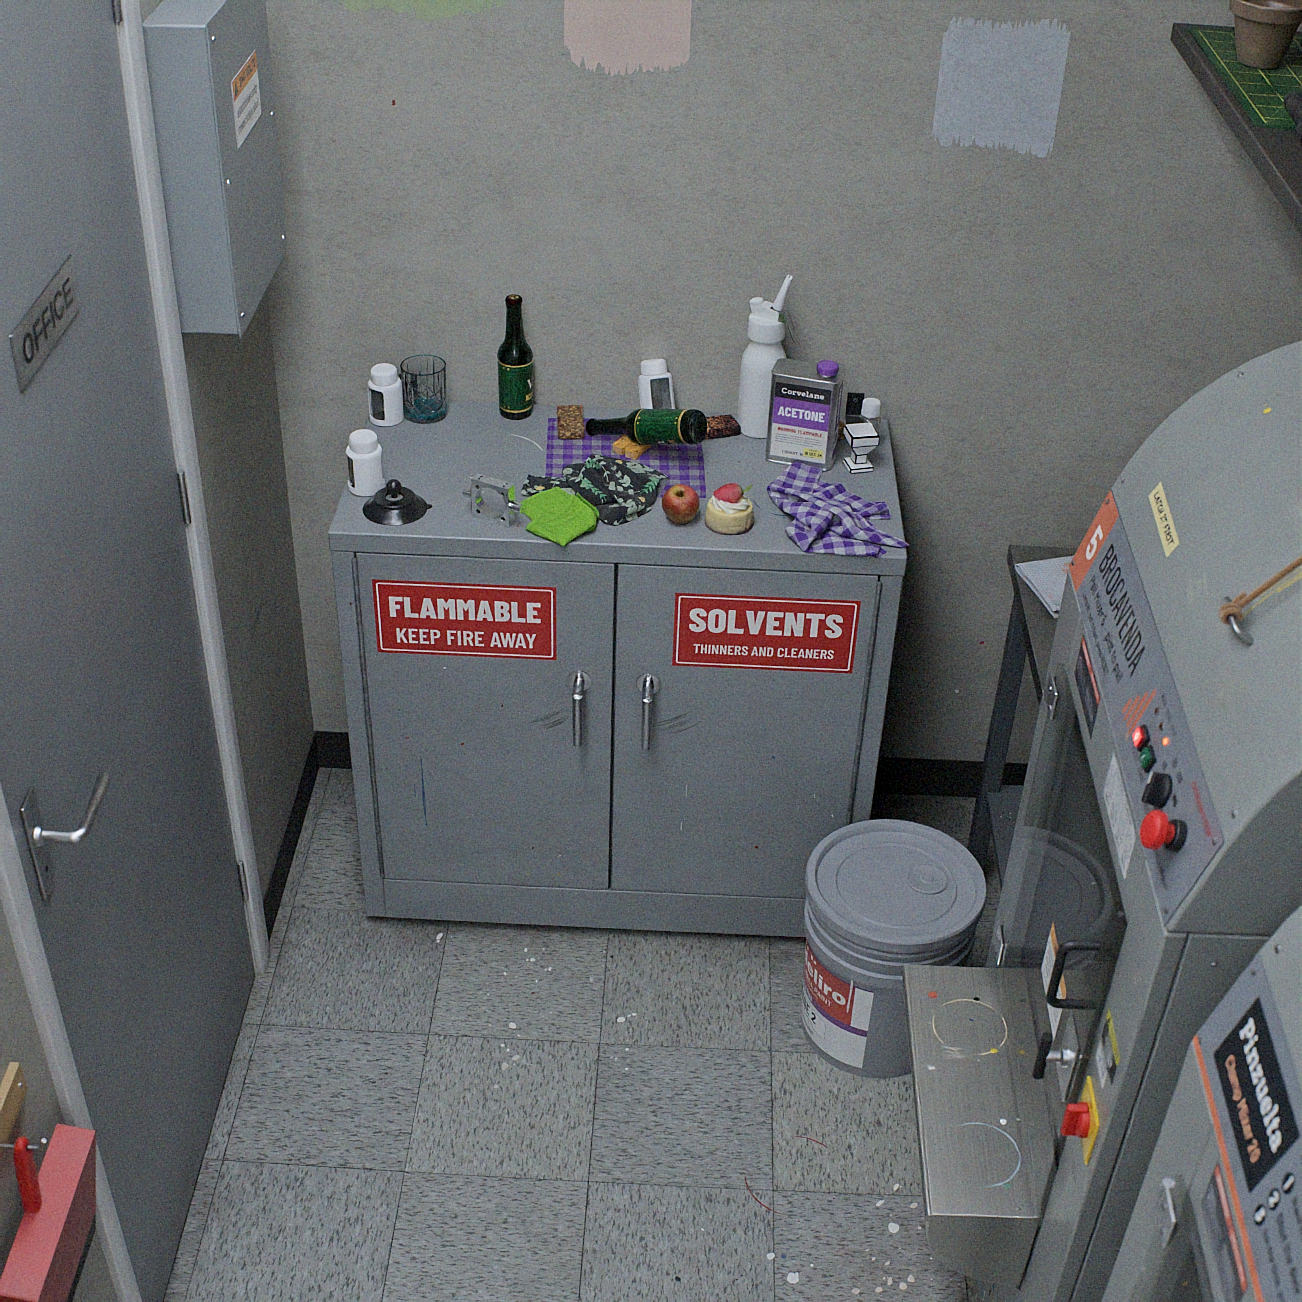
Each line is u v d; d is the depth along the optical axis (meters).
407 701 3.051
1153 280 3.014
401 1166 2.931
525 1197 2.889
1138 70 2.796
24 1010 2.058
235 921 3.091
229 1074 3.077
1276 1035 1.522
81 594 2.211
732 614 2.912
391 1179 2.909
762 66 2.822
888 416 3.197
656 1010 3.229
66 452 2.130
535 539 2.843
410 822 3.220
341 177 2.964
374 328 3.133
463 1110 3.031
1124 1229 2.088
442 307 3.103
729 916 3.331
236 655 3.012
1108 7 2.737
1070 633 2.295
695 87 2.848
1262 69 2.558
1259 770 1.701
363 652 2.983
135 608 2.439
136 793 2.481
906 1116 3.044
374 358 3.169
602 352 3.144
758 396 3.071
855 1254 2.814
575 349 3.143
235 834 3.059
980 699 3.576
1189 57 2.646
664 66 2.828
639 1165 2.947
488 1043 3.155
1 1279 1.934
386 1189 2.893
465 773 3.144
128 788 2.442
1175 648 1.944
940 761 3.673
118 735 2.388
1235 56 2.604
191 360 2.646
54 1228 2.000
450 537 2.843
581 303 3.088
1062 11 2.745
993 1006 2.571
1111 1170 2.020
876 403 3.061
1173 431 2.156
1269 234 2.952
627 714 3.048
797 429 3.008
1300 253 2.970
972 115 2.854
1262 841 1.704
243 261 2.556
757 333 3.011
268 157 2.668
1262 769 1.697
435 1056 3.127
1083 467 3.243
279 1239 2.806
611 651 2.968
